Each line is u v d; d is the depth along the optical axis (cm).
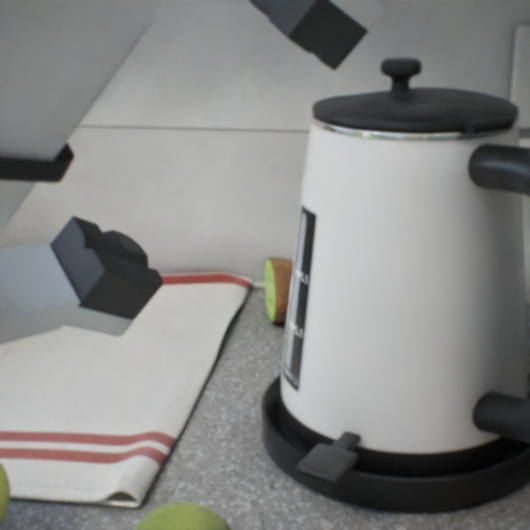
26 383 67.0
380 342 50.2
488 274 49.9
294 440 56.4
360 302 50.2
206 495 53.5
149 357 70.9
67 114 13.4
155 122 82.5
